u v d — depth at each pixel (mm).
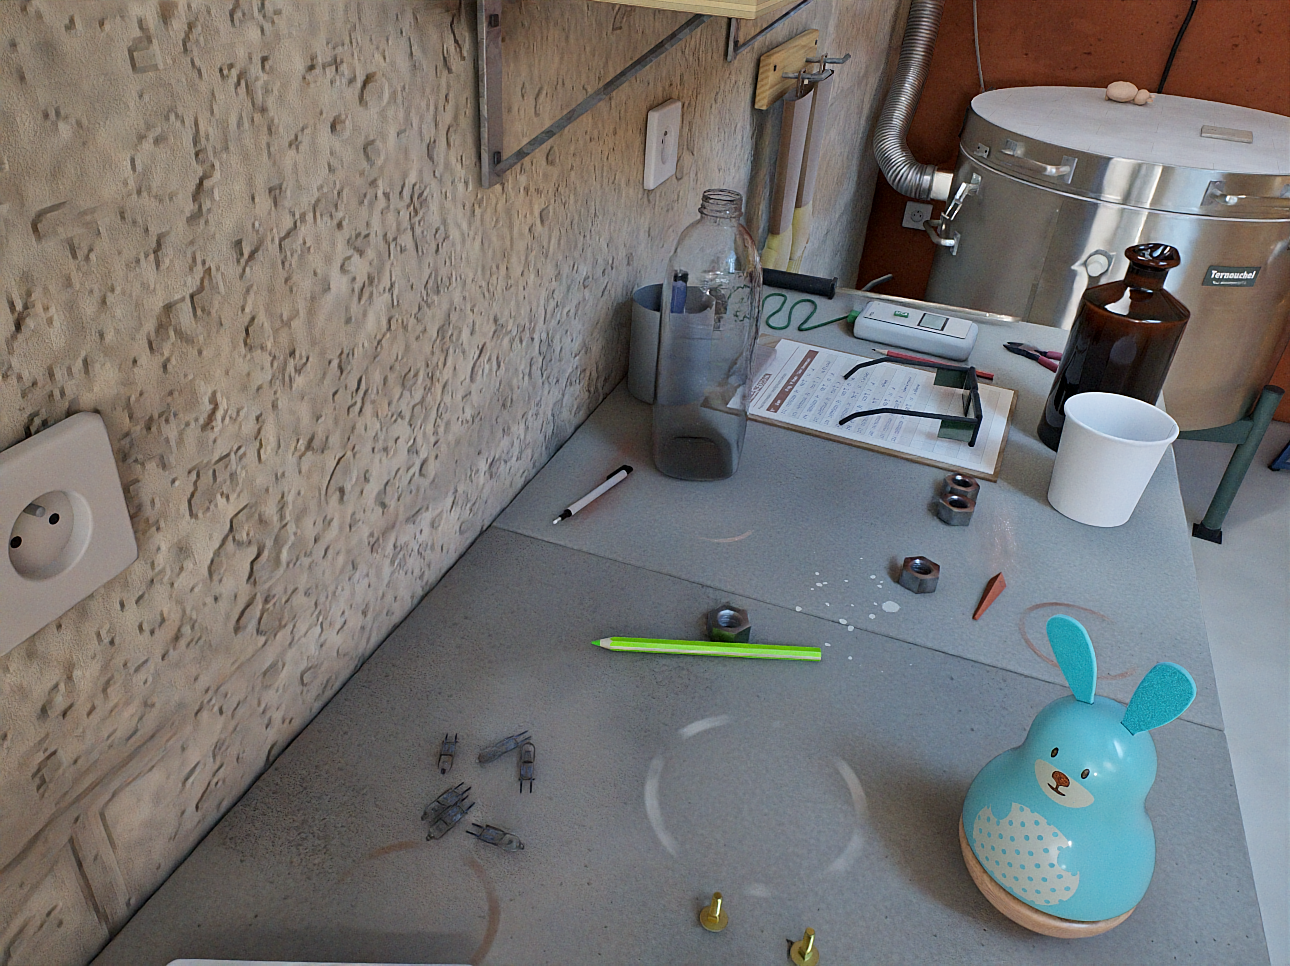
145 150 436
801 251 1738
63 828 491
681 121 1135
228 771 608
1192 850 630
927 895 589
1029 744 534
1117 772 500
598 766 655
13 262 392
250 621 590
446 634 754
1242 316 2110
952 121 2978
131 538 465
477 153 709
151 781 543
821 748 681
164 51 433
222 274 500
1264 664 2095
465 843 598
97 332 437
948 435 1039
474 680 715
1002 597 837
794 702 716
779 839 615
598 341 1043
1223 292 2069
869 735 694
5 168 379
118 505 453
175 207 460
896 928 569
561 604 793
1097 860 517
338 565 667
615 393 1109
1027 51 2821
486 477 857
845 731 695
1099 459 900
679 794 639
